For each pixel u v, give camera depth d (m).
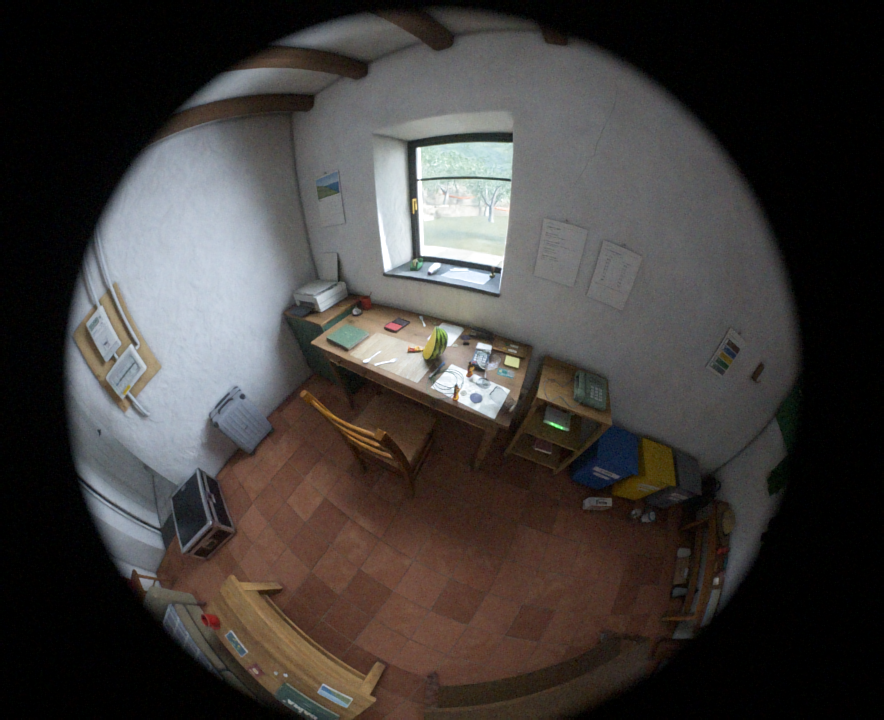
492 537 1.073
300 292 1.441
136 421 0.457
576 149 0.415
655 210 0.387
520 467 1.404
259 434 1.431
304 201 1.192
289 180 0.996
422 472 1.412
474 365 1.047
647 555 0.690
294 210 1.201
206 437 1.098
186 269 0.654
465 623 0.676
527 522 1.117
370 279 1.478
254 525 0.991
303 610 0.635
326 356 1.351
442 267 1.416
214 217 0.663
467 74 0.283
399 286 1.399
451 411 1.018
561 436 1.116
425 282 1.287
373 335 1.283
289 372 1.833
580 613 0.572
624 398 1.034
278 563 0.838
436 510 1.220
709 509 0.545
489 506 1.223
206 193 0.499
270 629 0.297
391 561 0.975
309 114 0.568
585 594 0.666
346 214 1.158
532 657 0.411
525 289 1.005
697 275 0.400
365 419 1.188
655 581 0.491
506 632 0.598
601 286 0.765
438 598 0.808
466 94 0.386
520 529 1.090
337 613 0.675
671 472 0.774
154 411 0.622
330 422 0.941
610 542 0.882
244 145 0.481
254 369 1.462
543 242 0.792
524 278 0.969
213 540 0.703
